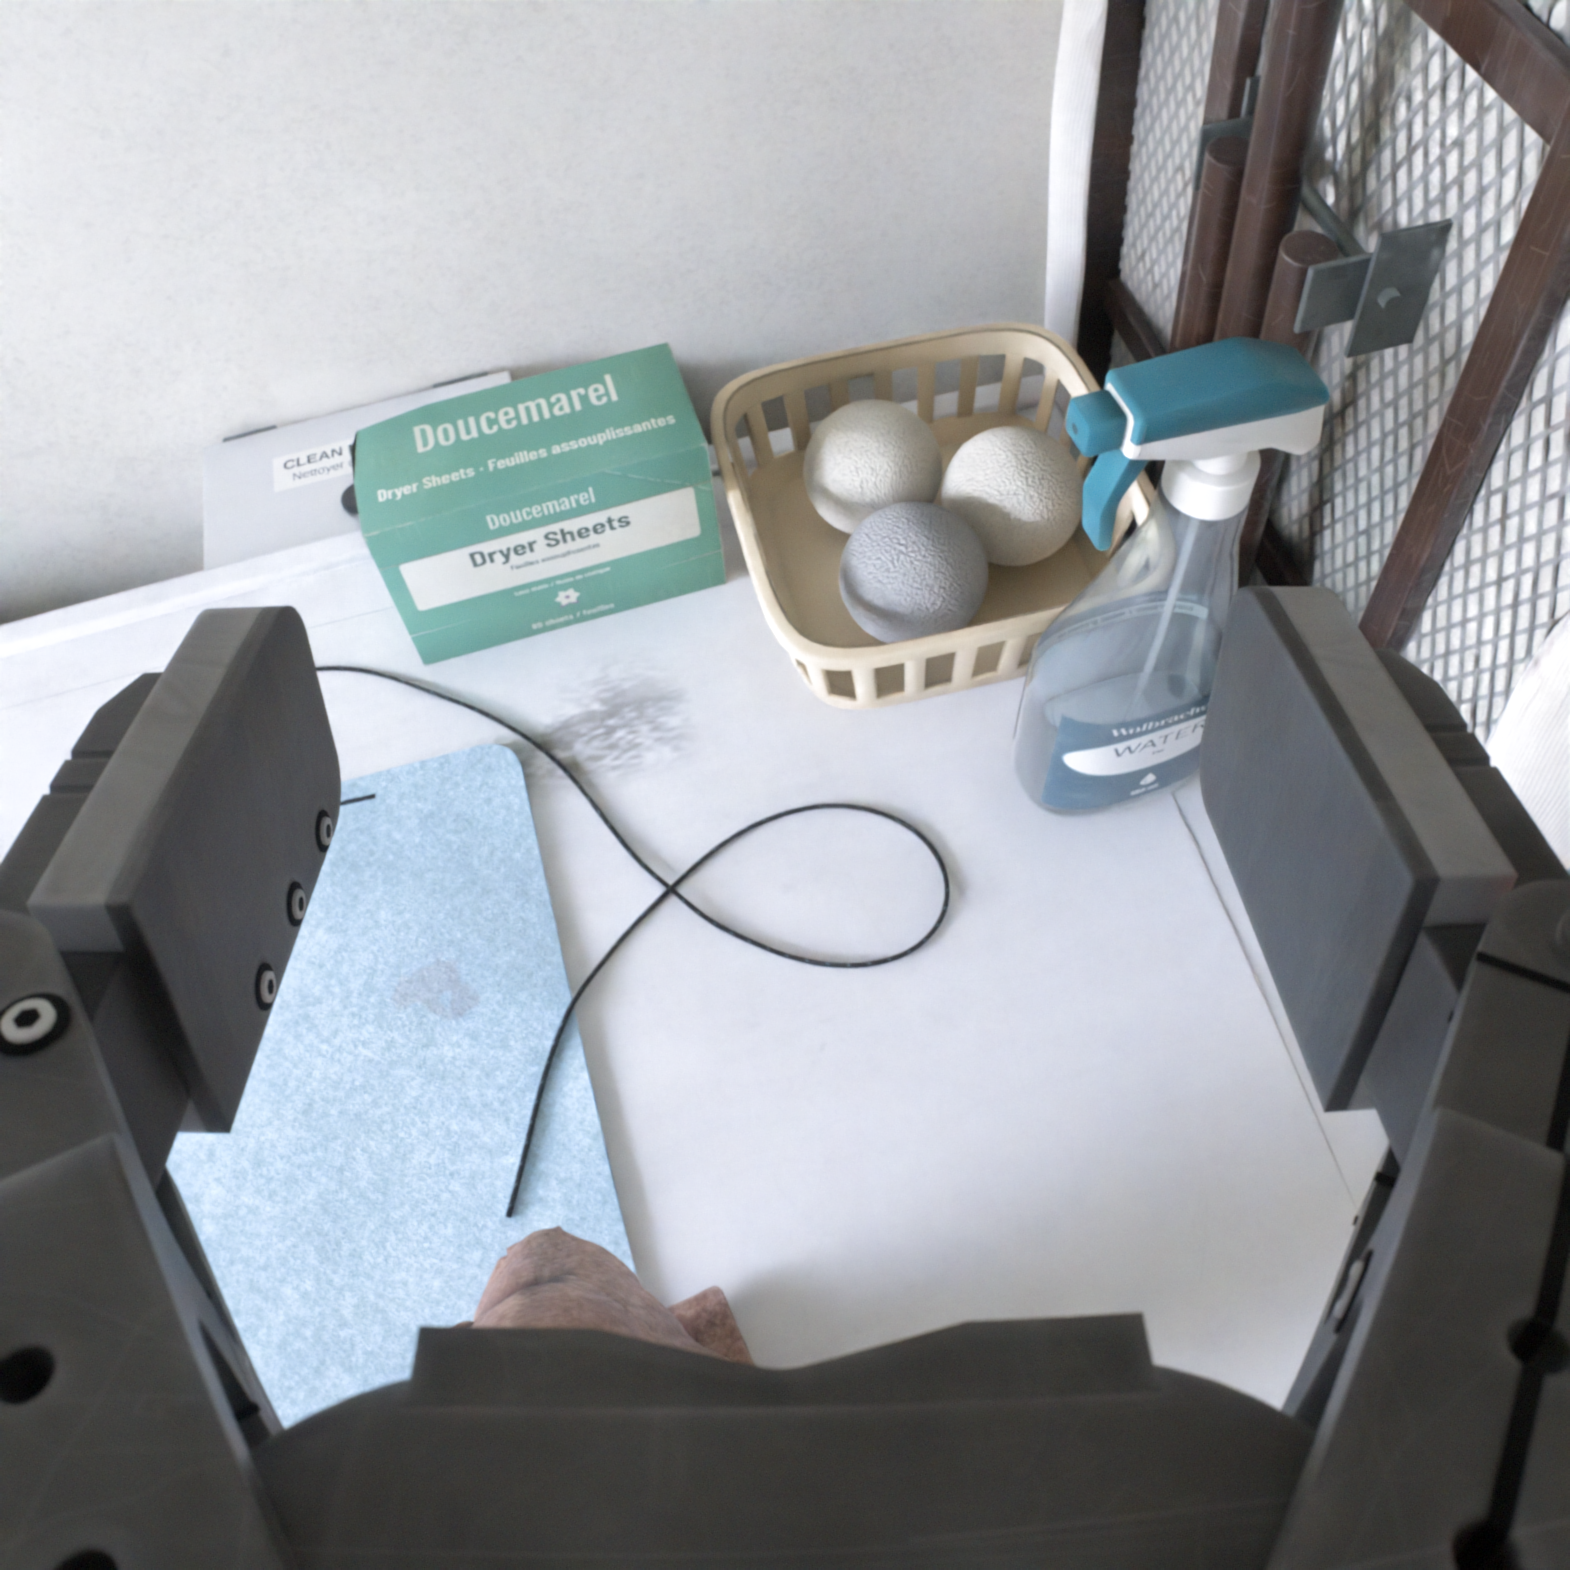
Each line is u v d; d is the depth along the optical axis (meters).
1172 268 0.712
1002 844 0.644
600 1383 0.054
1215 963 0.606
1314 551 0.649
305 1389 0.529
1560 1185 0.052
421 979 0.622
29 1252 0.051
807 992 0.612
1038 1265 0.543
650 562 0.700
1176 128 0.650
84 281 0.722
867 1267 0.547
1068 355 0.712
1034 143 0.808
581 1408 0.052
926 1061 0.592
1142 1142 0.566
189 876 0.085
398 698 0.710
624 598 0.719
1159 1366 0.055
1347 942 0.086
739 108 0.741
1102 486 0.472
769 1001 0.611
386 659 0.723
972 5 0.717
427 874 0.650
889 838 0.650
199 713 0.091
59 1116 0.062
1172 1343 0.523
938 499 0.753
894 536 0.647
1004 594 0.716
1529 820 0.086
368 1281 0.551
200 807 0.087
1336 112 0.505
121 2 0.600
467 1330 0.056
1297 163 0.467
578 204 0.770
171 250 0.722
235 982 0.092
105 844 0.080
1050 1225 0.551
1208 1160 0.560
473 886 0.645
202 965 0.086
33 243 0.693
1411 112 0.455
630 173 0.760
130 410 0.806
